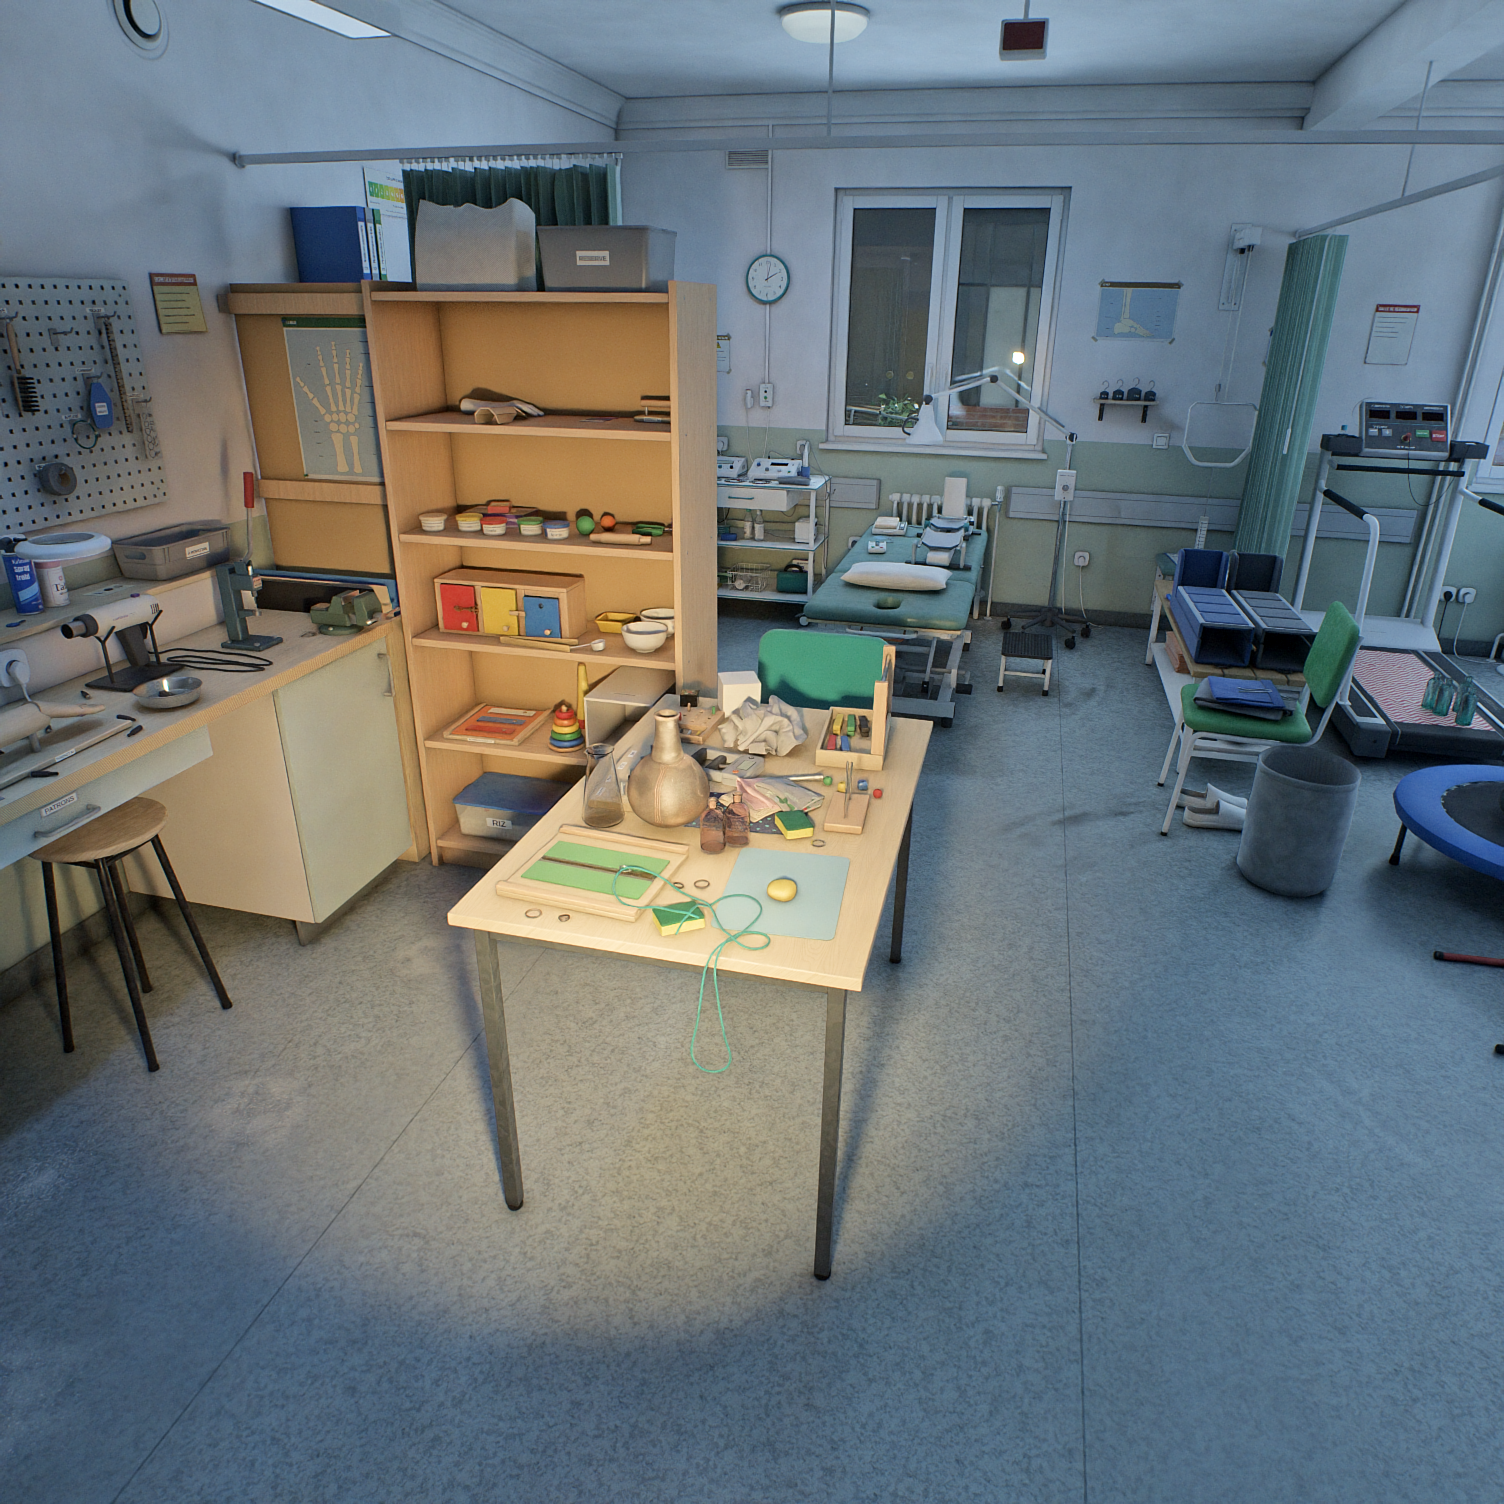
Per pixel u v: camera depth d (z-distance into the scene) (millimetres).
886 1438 1719
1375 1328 1913
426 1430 1717
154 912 3180
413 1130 2356
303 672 2751
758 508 5977
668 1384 1803
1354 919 3243
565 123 5313
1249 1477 1661
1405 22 3659
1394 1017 2785
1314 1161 2302
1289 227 5298
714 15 4090
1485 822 3422
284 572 3366
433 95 4172
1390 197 5140
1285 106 5085
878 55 4690
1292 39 4225
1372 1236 2110
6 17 2437
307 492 3426
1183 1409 1768
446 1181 2219
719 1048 2639
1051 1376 1824
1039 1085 2526
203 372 3181
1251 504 5496
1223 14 3911
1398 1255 2066
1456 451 5068
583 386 3079
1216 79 4982
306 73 3454
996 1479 1658
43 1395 1752
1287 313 5123
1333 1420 1749
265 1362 1823
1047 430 5968
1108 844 3687
